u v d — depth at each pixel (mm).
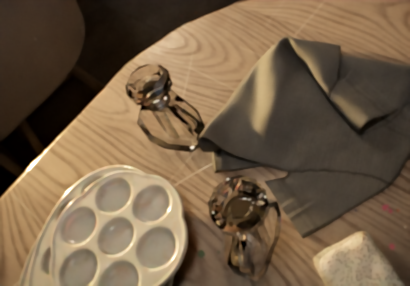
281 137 494
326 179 465
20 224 536
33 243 516
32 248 502
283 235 446
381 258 381
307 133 492
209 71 598
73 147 584
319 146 482
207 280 440
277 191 472
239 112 526
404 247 410
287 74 535
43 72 1112
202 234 469
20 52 1030
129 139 567
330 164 472
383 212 433
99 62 1817
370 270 377
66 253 466
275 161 490
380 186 446
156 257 445
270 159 492
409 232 416
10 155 1594
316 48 540
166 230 455
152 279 426
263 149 496
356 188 451
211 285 436
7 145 1684
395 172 450
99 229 472
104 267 446
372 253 384
